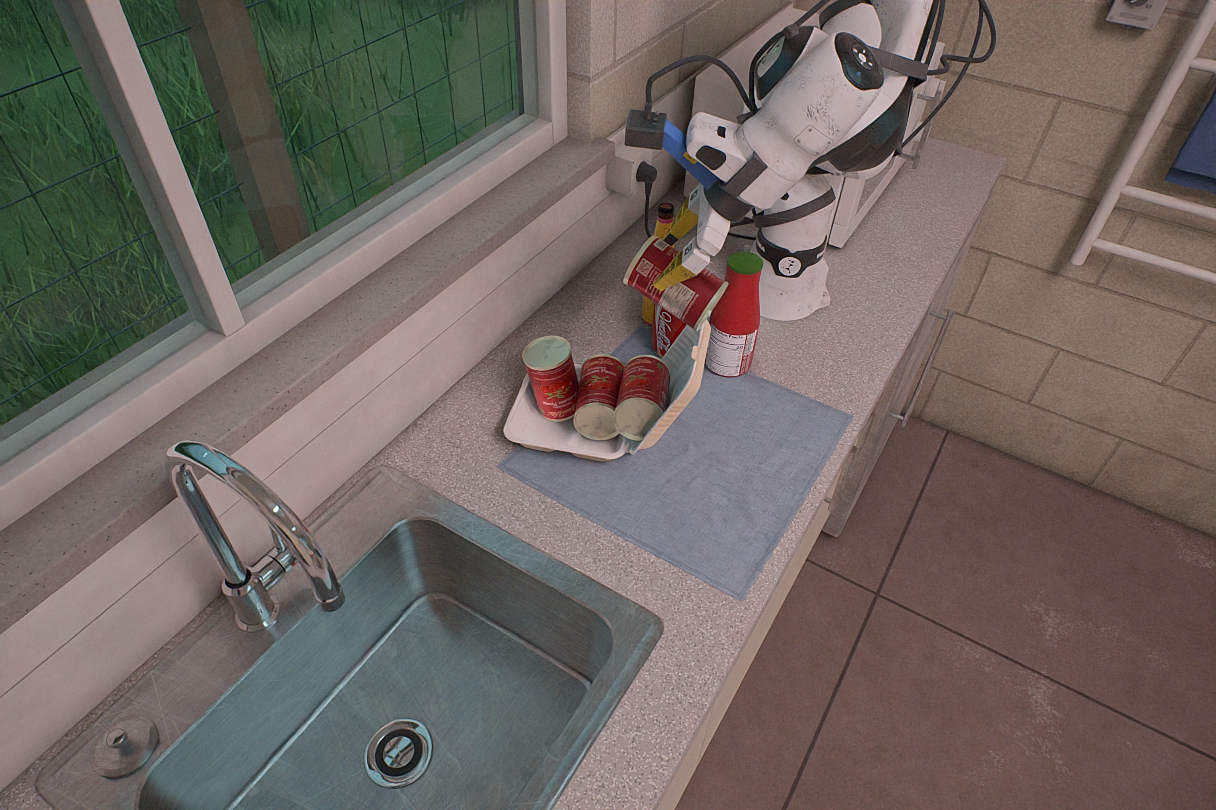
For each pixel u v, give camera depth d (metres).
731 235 1.534
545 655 1.139
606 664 0.951
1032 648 1.976
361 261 1.064
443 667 1.124
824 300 1.450
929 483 2.344
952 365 2.347
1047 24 1.712
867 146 0.887
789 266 1.351
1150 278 1.910
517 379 1.298
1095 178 1.843
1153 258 1.807
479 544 1.068
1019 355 2.213
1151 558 2.175
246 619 0.955
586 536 1.082
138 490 0.817
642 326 1.401
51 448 0.798
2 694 0.789
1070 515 2.273
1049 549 2.188
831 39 0.779
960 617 2.032
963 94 1.885
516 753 1.042
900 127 0.886
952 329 2.275
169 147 0.771
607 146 1.362
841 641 1.977
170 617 0.945
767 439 1.216
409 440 1.198
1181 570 2.149
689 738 0.892
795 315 1.418
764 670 1.918
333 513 1.096
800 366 1.337
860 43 0.795
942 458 2.415
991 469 2.388
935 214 1.687
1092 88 1.739
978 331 2.236
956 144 1.913
